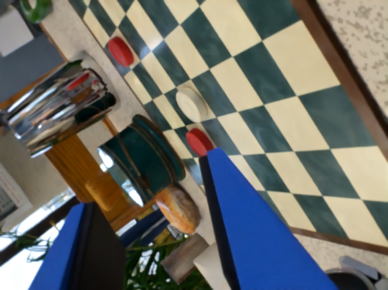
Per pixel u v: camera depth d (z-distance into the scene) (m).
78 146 1.011
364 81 0.222
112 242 0.084
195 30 0.314
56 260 0.069
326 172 0.293
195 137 0.421
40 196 3.236
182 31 0.331
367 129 0.234
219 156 0.078
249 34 0.266
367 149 0.245
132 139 0.551
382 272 0.328
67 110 0.571
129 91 0.551
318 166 0.297
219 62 0.316
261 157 0.358
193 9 0.298
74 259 0.069
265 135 0.329
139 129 0.560
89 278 0.068
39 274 0.067
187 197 0.631
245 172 0.403
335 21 0.213
